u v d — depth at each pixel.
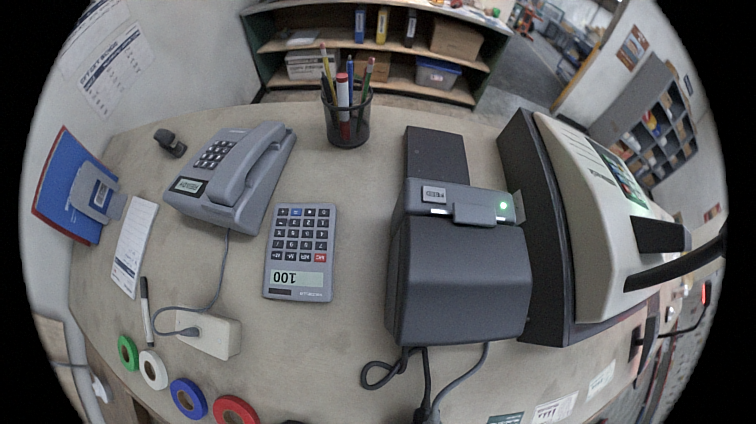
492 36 1.213
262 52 1.325
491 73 1.348
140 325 0.222
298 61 1.480
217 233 0.308
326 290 0.274
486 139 0.414
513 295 0.177
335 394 0.237
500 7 1.046
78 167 0.157
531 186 0.296
